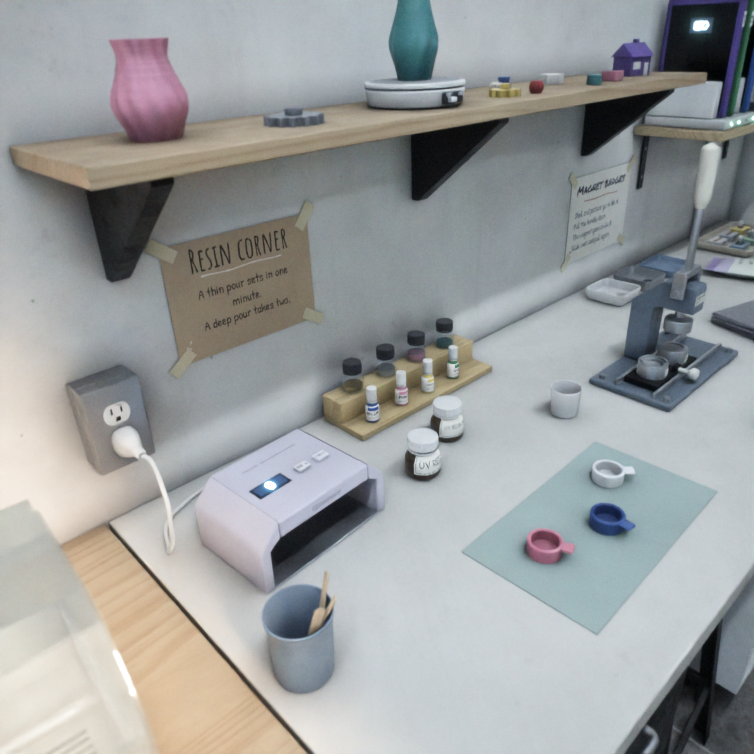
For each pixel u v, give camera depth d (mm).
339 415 1091
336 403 1085
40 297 760
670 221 1893
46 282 760
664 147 1722
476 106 872
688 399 1149
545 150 1357
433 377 1168
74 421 837
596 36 1355
